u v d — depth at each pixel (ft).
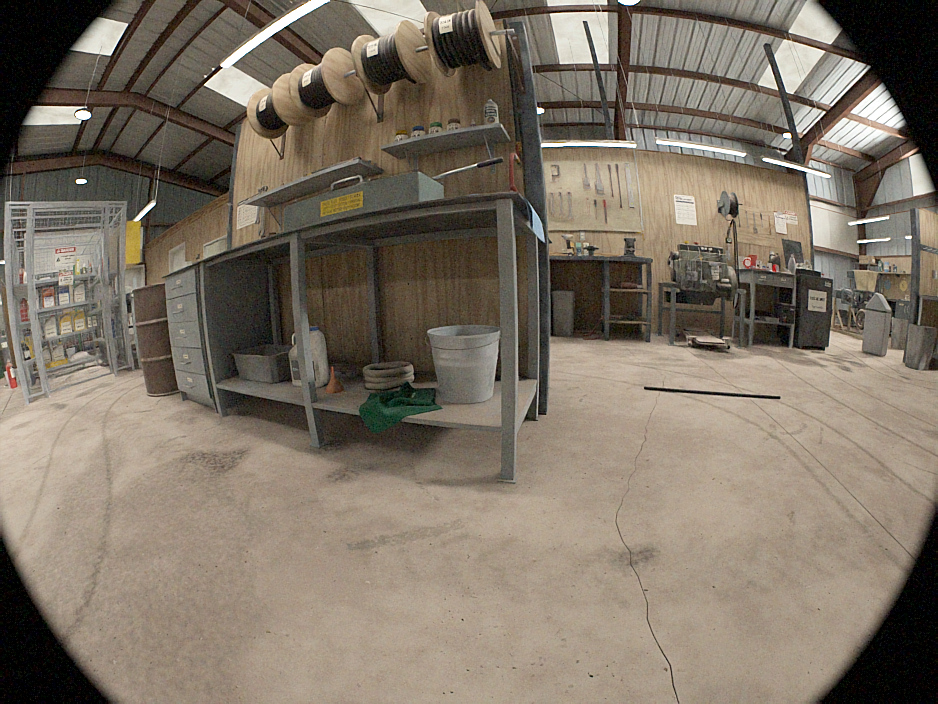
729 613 1.347
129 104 9.391
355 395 4.700
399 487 3.587
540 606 1.912
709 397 5.521
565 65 14.683
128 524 2.046
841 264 15.225
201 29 7.604
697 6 7.192
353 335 6.371
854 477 1.991
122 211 7.812
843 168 12.495
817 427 3.405
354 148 5.582
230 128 18.496
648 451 3.957
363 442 4.695
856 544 1.219
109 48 5.325
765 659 0.861
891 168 8.138
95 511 1.984
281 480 3.556
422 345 5.942
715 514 2.463
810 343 8.665
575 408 5.684
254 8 7.628
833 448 2.717
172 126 15.199
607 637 1.523
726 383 6.189
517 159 4.377
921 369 4.246
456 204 3.279
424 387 5.007
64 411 4.509
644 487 3.203
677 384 6.473
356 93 4.923
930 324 4.326
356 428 5.175
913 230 4.194
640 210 11.911
